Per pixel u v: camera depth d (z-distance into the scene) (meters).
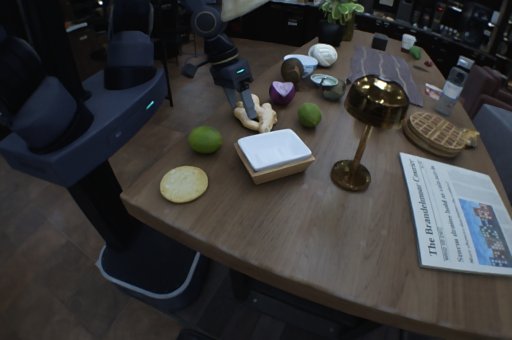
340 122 0.613
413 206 0.400
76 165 0.410
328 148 0.526
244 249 0.338
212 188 0.422
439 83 0.997
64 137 0.379
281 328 1.008
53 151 0.375
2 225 1.193
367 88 0.317
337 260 0.331
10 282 0.930
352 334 0.859
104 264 0.920
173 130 2.135
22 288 0.929
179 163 0.464
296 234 0.362
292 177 0.453
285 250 0.341
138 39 0.557
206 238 0.348
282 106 0.656
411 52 1.296
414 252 0.339
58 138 0.378
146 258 0.973
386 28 3.525
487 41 3.196
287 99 0.633
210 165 0.465
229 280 1.178
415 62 1.238
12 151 0.375
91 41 2.716
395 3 3.626
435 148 0.524
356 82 0.338
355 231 0.369
